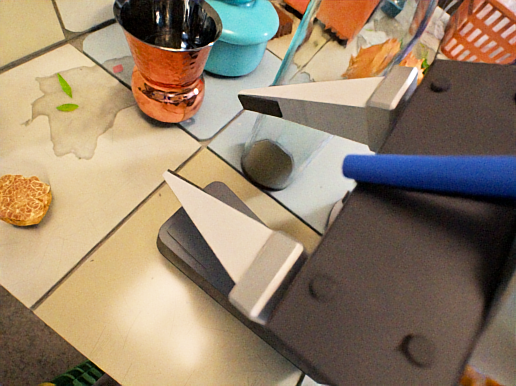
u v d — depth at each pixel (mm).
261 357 205
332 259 70
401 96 101
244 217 100
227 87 316
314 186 293
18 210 172
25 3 218
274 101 144
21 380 692
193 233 164
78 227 203
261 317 77
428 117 84
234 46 276
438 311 55
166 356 186
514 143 69
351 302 62
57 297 179
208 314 206
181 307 203
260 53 306
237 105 308
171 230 160
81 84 257
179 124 273
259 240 91
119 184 227
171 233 160
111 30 299
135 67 231
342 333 59
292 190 282
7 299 758
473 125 76
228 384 190
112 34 297
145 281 202
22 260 182
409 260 63
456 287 56
